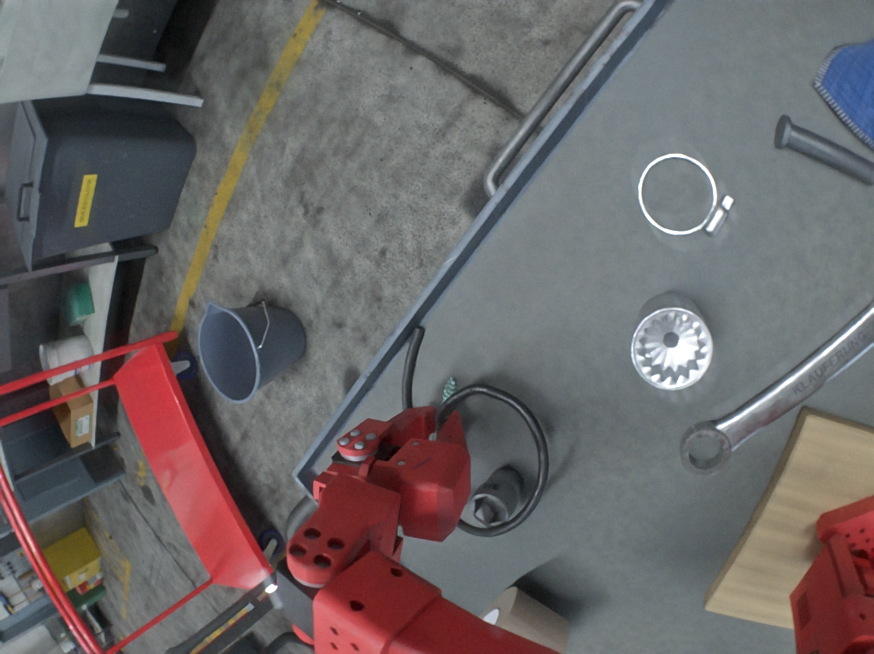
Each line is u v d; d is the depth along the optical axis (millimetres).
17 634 4179
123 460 2731
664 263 229
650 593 276
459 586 357
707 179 206
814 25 146
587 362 264
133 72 1617
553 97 285
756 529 217
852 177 163
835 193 171
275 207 1463
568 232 251
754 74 176
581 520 290
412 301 1303
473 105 1077
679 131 207
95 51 995
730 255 210
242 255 1593
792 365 204
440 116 1125
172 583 2985
